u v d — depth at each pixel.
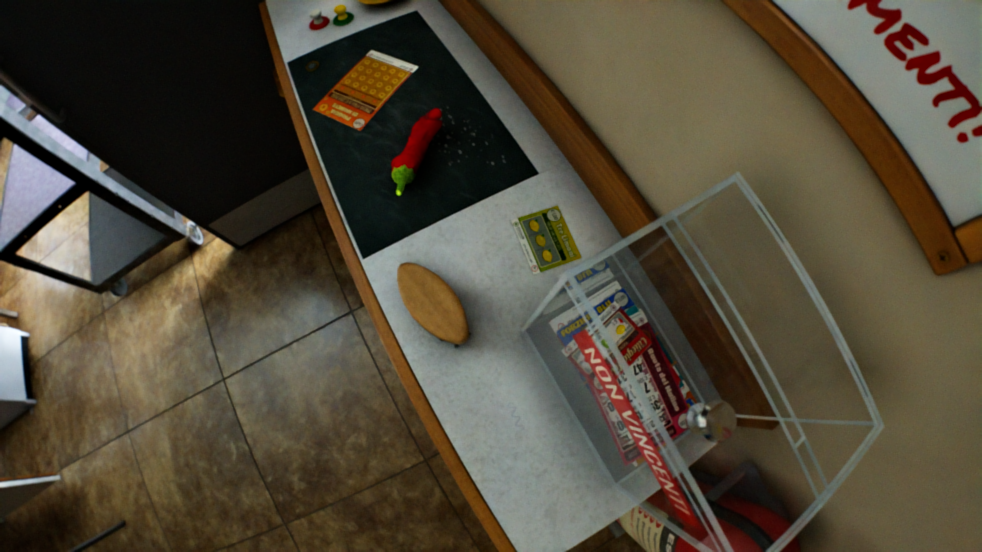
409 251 0.448
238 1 0.622
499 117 0.517
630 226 0.434
